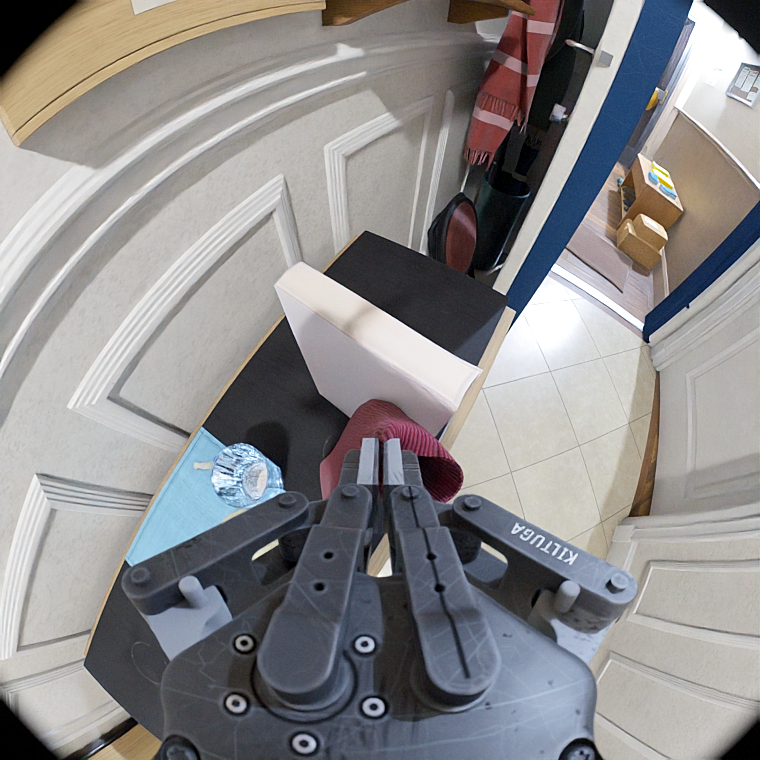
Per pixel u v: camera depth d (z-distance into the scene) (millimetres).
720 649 259
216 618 53
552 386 1196
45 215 90
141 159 130
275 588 78
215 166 208
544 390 1187
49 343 142
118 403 230
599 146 274
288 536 82
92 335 182
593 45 426
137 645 216
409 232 742
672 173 1470
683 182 1282
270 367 361
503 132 559
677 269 1261
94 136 95
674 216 1308
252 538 70
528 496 1032
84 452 210
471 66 448
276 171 277
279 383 354
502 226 1125
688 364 1033
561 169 340
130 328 213
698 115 972
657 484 1020
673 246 1353
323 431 337
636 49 126
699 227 1061
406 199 609
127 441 268
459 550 86
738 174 649
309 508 92
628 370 1252
